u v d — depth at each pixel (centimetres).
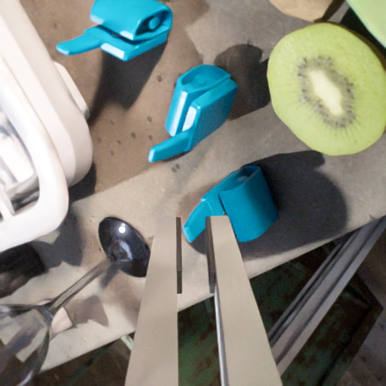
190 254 41.7
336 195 31.2
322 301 90.2
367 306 136.5
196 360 107.6
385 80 22.7
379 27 12.9
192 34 31.6
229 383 15.2
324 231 33.0
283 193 33.4
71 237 51.1
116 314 53.3
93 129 41.3
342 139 24.8
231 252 20.3
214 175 36.2
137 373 15.4
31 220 37.2
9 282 55.1
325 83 24.0
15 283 55.5
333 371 122.6
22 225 38.4
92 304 55.3
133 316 51.5
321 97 24.4
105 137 40.9
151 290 18.5
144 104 36.8
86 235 49.4
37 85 34.2
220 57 31.2
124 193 42.9
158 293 18.3
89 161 37.4
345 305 134.2
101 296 53.3
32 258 56.4
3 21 33.6
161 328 17.0
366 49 22.6
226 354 16.1
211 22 30.4
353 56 23.0
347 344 128.3
